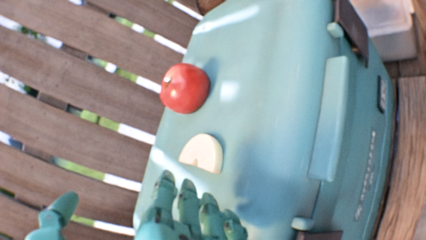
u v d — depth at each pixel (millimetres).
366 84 301
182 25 630
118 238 511
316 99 204
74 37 463
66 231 434
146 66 573
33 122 409
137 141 558
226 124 269
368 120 302
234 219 176
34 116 411
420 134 355
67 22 449
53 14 424
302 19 224
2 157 353
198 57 406
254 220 184
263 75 247
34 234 70
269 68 236
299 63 210
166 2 601
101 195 498
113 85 525
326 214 219
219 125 280
